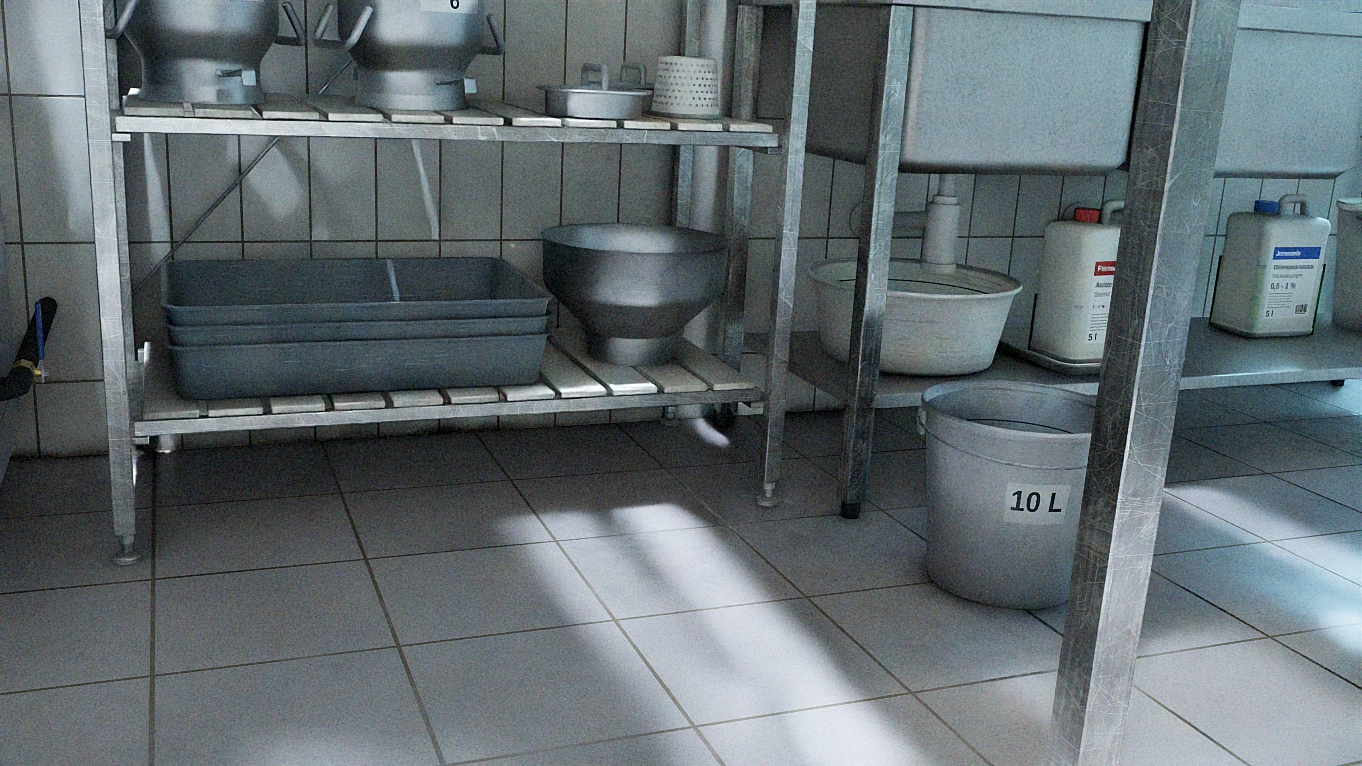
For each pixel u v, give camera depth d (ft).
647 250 8.212
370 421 6.613
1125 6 7.032
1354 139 8.243
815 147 8.012
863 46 7.333
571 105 6.672
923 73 6.987
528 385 7.046
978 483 6.122
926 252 8.147
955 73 7.054
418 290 7.893
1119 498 3.763
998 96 7.192
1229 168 7.960
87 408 7.644
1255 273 9.121
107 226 5.822
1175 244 3.586
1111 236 7.884
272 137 7.624
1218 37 3.453
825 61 7.761
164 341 6.365
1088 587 3.907
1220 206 10.397
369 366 6.674
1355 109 8.176
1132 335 3.675
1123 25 7.371
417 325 6.693
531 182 8.268
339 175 7.821
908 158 7.115
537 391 6.939
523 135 6.513
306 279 7.640
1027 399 6.829
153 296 7.615
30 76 7.083
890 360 7.582
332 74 7.654
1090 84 7.394
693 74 7.139
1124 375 3.714
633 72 8.323
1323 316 10.215
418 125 6.310
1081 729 3.971
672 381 7.291
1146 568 3.872
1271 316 9.218
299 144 7.690
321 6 7.533
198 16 6.080
